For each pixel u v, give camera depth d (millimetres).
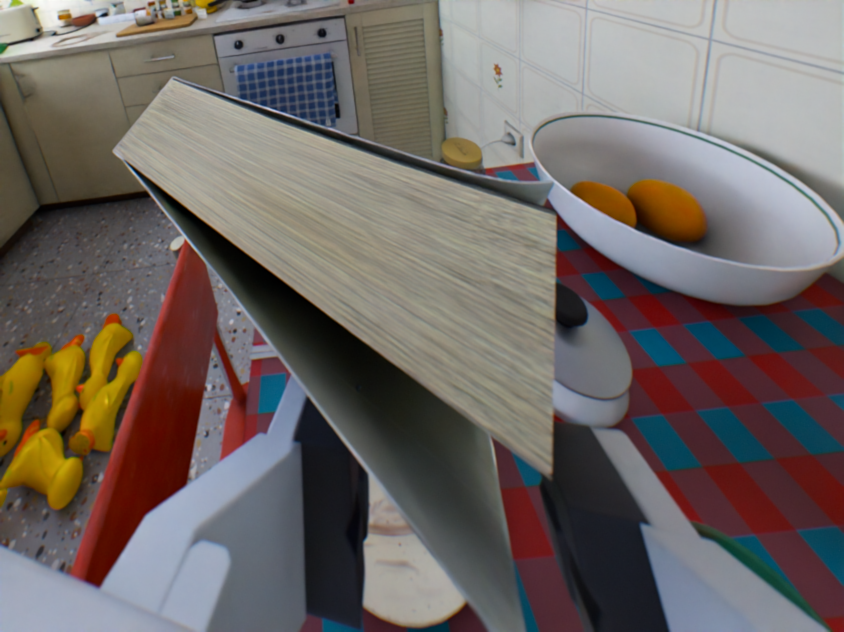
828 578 216
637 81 575
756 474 257
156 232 1435
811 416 280
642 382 313
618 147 517
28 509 742
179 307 412
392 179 67
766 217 386
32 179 1543
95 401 840
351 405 56
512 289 50
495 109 1055
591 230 383
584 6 661
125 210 1588
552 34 759
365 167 71
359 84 1454
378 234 61
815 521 235
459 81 1290
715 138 440
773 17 395
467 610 223
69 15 1901
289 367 53
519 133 938
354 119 1493
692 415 290
